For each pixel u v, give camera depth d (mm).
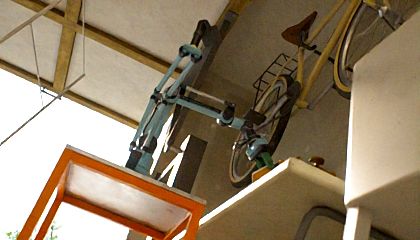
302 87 2287
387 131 836
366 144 884
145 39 3150
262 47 3544
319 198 1247
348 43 1963
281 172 1198
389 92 879
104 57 3458
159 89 1729
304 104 2199
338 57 1952
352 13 2007
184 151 2673
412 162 739
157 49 3202
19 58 3807
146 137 1834
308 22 2638
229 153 3705
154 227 1929
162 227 1899
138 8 2919
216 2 2692
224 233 1681
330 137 2535
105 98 3945
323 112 2772
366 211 860
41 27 3372
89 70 3660
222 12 2744
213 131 3734
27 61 3810
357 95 990
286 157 3007
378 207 848
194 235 1517
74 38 3338
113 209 1886
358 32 2810
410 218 848
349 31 1980
